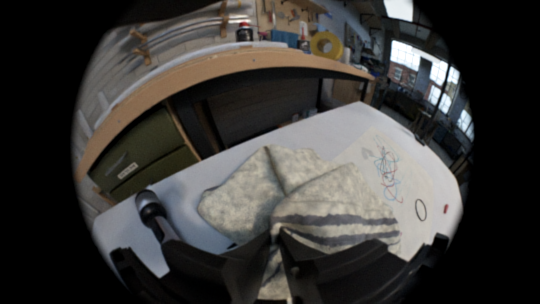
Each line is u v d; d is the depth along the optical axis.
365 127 0.255
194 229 0.098
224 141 1.028
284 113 1.242
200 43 0.426
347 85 1.174
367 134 0.228
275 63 0.202
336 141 0.216
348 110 0.346
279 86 0.996
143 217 0.056
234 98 0.842
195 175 0.170
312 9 0.481
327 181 0.093
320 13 0.526
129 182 0.130
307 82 1.136
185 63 0.155
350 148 0.195
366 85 0.674
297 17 0.523
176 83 0.123
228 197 0.104
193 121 0.221
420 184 0.080
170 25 0.196
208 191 0.126
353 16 0.623
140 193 0.076
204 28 0.361
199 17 0.277
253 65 0.183
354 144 0.203
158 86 0.102
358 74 0.404
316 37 0.294
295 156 0.146
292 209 0.078
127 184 0.124
